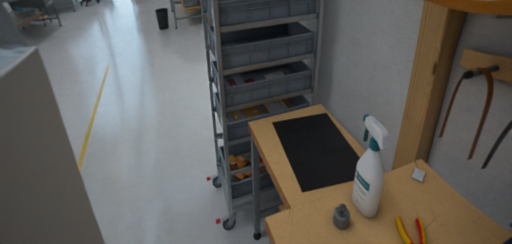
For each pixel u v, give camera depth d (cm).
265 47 156.9
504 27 83.3
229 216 191.4
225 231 199.1
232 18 144.3
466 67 90.1
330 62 179.4
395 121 131.8
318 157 134.1
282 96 171.6
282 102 206.7
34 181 30.4
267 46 157.1
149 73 417.9
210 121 310.9
